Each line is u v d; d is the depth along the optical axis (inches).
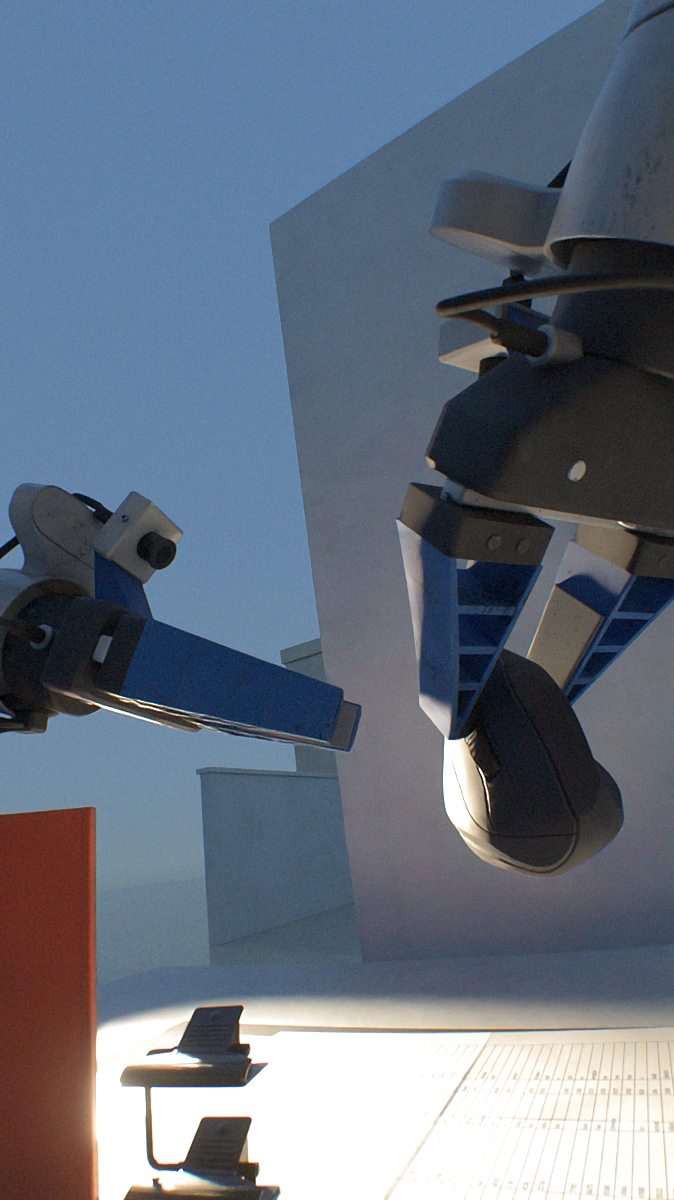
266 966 33.94
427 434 45.79
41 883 13.07
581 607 8.19
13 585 10.43
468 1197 9.87
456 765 7.96
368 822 39.27
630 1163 10.06
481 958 28.38
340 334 54.19
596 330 5.82
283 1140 12.89
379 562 44.74
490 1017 19.50
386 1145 12.09
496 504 6.53
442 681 7.57
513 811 6.76
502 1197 9.71
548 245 6.24
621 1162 10.14
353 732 9.78
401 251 53.23
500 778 7.01
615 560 7.75
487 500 6.45
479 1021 19.27
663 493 6.69
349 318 54.19
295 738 9.95
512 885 33.53
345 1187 10.71
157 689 8.25
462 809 7.63
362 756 40.90
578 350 5.94
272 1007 24.73
